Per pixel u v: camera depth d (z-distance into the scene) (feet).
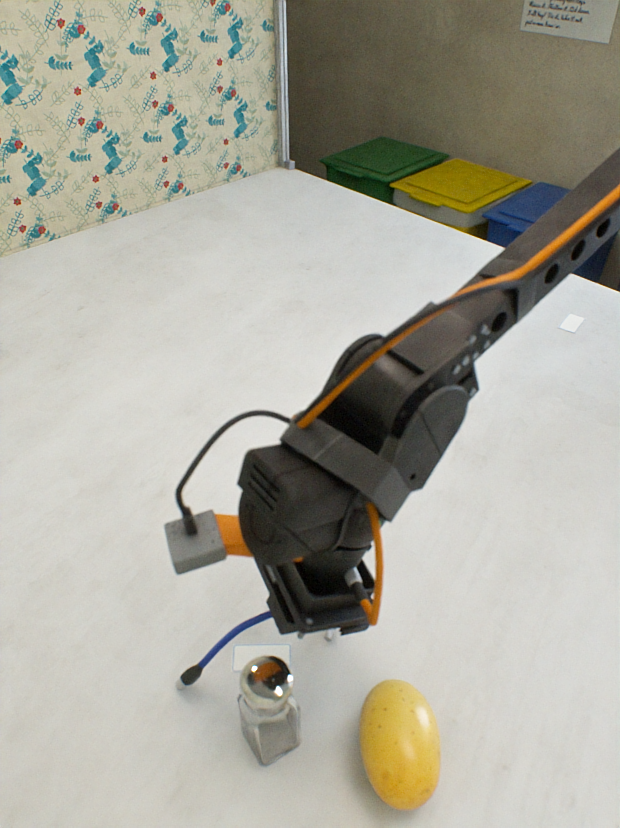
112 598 2.122
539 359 3.135
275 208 4.538
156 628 2.038
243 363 3.123
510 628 2.030
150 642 2.001
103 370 3.087
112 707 1.844
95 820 1.622
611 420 2.787
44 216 4.069
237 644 1.990
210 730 1.794
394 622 2.049
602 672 1.915
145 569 2.210
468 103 7.677
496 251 4.015
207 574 2.193
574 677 1.904
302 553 1.393
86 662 1.950
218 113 4.580
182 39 4.144
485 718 1.814
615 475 2.536
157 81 4.162
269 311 3.486
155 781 1.693
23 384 3.007
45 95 3.739
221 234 4.222
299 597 1.587
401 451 1.324
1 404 2.896
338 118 9.178
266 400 2.906
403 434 1.307
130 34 3.906
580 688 1.878
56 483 2.521
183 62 4.222
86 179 4.144
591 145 6.896
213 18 4.221
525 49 6.925
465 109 7.739
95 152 4.102
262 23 4.483
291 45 9.175
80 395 2.942
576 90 6.748
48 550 2.273
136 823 1.617
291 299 3.581
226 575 2.190
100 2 3.705
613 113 6.596
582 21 6.401
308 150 9.875
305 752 1.748
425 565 2.216
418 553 2.255
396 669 1.929
